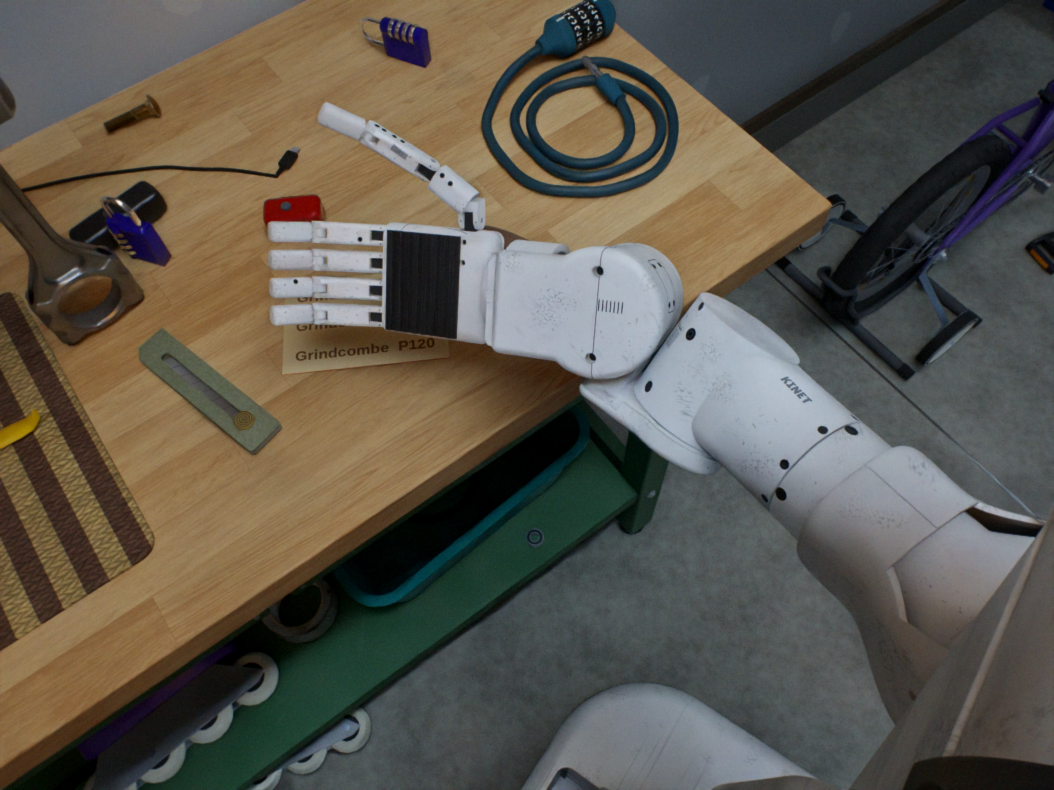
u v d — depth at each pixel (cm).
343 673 122.1
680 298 58.4
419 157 58.0
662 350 55.5
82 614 62.2
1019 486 154.3
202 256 76.9
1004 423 160.1
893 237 140.8
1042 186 161.6
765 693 139.6
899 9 183.1
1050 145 190.8
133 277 72.8
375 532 67.6
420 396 69.5
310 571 65.4
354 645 123.8
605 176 78.6
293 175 81.0
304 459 67.3
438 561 113.7
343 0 92.3
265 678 117.0
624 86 83.6
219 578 63.1
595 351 52.8
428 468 66.5
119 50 86.2
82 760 118.0
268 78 87.1
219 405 69.4
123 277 71.0
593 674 142.0
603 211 77.6
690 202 77.7
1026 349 167.2
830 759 134.7
